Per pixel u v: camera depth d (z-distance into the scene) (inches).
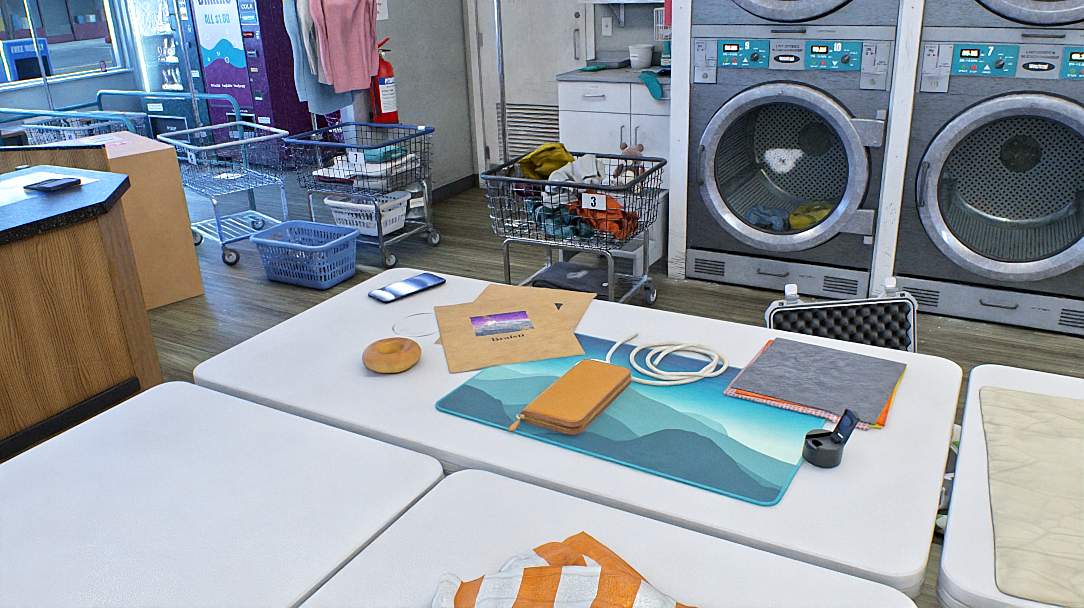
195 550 39.30
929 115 131.86
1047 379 51.47
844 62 134.33
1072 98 121.13
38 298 89.79
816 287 150.74
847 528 38.95
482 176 136.14
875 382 51.41
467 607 33.74
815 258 149.44
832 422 47.92
